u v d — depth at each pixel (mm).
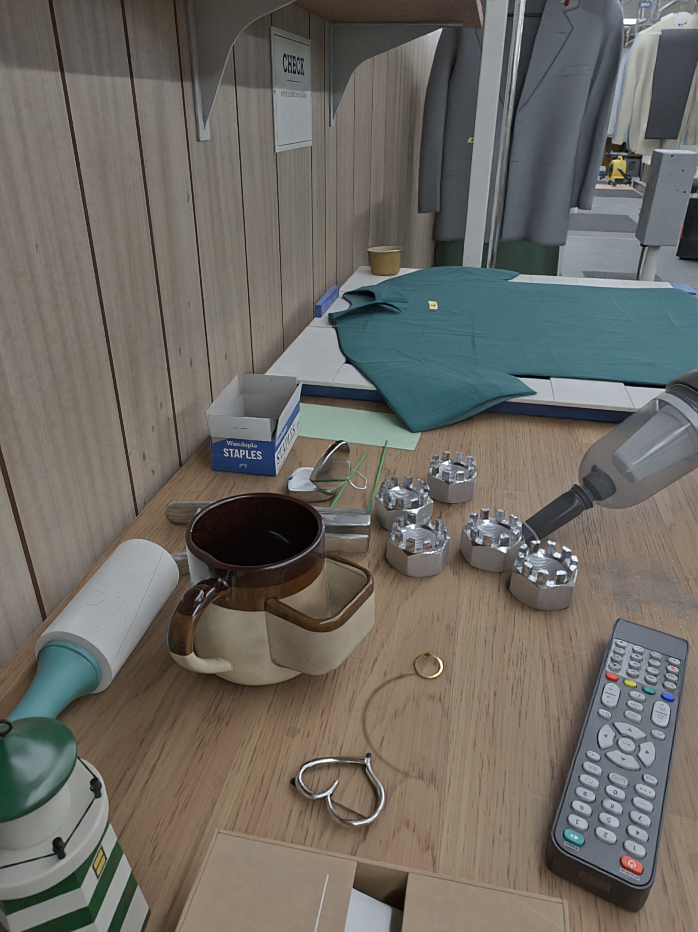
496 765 382
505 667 449
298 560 391
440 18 1077
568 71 1984
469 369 858
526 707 419
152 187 608
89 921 259
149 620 454
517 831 347
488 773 377
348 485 662
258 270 920
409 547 524
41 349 476
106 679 414
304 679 437
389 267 1333
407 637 473
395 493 611
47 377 486
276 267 998
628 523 606
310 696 425
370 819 346
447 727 405
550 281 1321
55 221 476
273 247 974
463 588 522
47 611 516
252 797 362
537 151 2119
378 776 375
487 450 732
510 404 812
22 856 239
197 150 692
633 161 13700
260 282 933
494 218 1443
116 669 415
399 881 283
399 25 1138
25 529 479
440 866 331
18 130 430
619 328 1025
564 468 698
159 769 377
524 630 481
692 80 4018
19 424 461
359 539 547
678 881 325
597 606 505
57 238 481
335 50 1175
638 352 925
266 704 419
